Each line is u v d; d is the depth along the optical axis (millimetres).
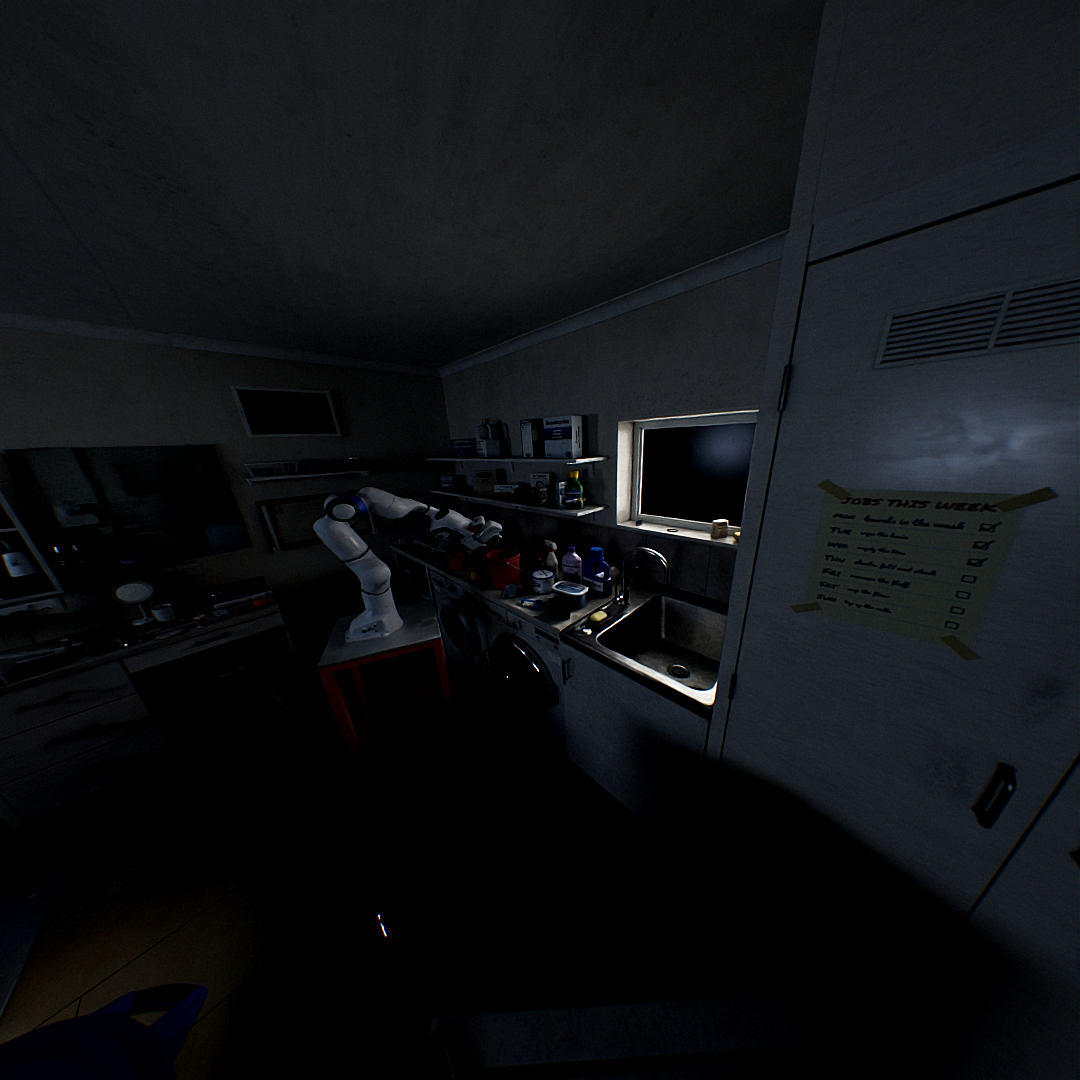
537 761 1551
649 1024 425
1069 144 352
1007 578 465
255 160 651
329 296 1232
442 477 2590
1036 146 365
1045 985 557
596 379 1567
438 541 2253
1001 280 404
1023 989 579
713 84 544
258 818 1354
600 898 1078
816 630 650
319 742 1698
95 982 945
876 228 458
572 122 599
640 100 565
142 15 432
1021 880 542
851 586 591
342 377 2071
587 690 1235
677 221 883
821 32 452
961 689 529
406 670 2224
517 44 479
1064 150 355
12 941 1024
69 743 1334
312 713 1889
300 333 1600
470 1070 402
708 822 990
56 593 1373
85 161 639
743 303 1095
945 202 414
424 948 985
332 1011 880
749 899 959
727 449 1389
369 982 926
